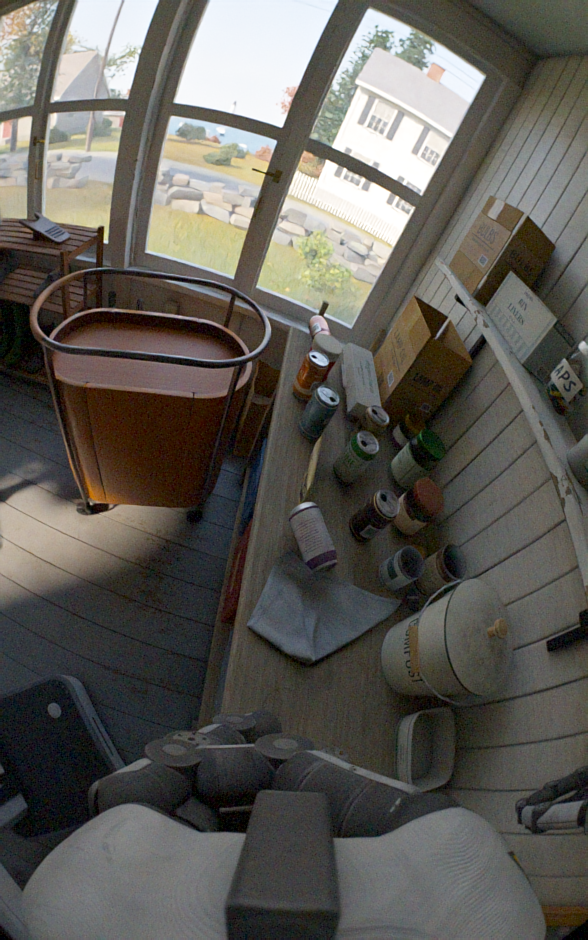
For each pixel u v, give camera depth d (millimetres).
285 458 744
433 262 1171
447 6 342
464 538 690
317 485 735
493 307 577
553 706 305
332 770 73
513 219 490
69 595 1068
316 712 460
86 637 1012
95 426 879
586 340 430
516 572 509
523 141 581
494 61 475
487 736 399
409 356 831
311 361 786
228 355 1096
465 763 407
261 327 1652
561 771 218
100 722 784
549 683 336
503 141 693
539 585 443
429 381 837
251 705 437
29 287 1197
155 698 993
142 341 989
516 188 650
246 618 519
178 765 71
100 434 910
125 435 938
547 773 239
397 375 877
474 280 627
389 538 725
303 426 779
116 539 1286
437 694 404
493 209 562
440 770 411
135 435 947
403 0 381
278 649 507
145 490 1196
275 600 552
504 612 456
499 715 401
